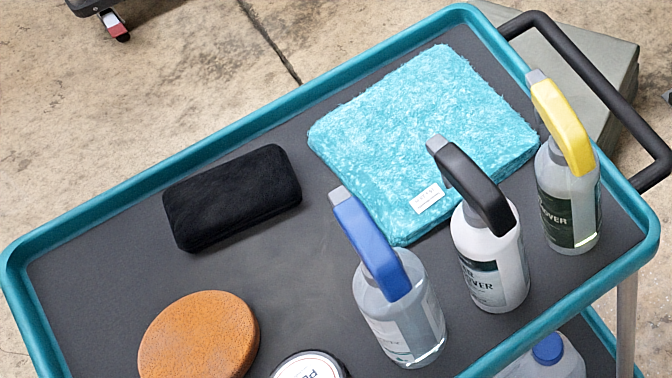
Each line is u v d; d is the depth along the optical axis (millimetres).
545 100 838
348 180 1046
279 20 2269
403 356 910
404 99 1100
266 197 1017
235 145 1091
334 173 1068
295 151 1085
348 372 917
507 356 934
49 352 954
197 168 1078
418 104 1095
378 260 762
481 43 1167
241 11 2287
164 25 2267
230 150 1090
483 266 872
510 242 858
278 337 965
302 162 1077
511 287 929
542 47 1966
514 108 1112
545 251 1008
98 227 1041
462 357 949
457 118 1083
